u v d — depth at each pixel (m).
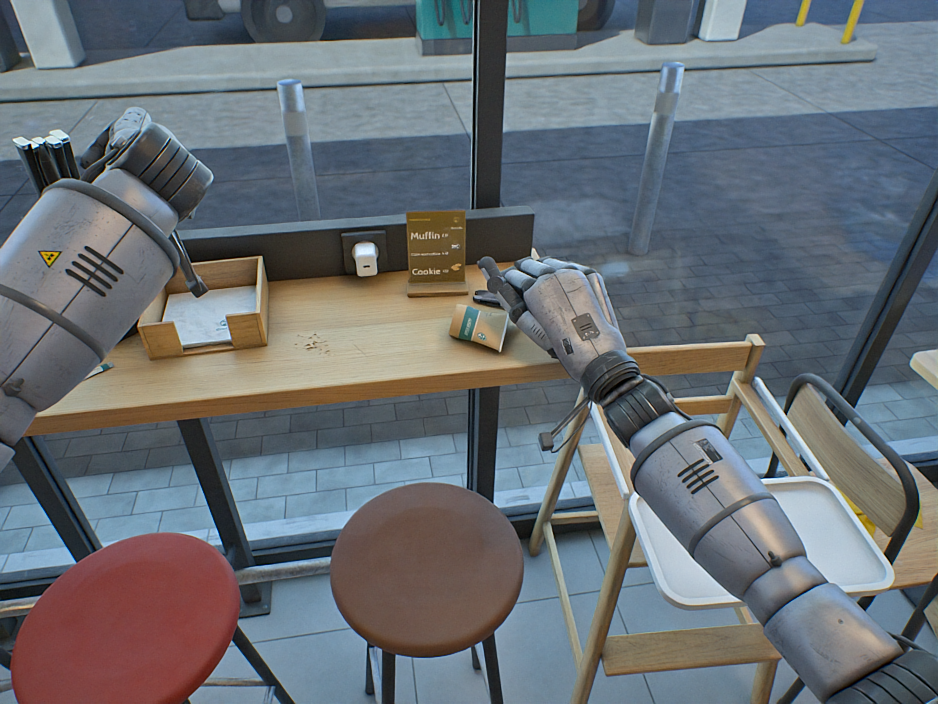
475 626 1.025
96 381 1.028
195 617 1.033
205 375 1.040
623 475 1.268
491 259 1.062
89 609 1.044
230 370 1.049
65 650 0.990
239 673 1.714
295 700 1.660
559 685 1.689
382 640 1.013
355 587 1.077
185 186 0.690
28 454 1.518
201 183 0.702
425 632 1.016
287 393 1.015
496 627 1.043
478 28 1.111
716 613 1.846
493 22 1.105
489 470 1.677
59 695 0.941
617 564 1.294
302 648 1.767
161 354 1.066
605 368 0.952
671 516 0.809
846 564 1.100
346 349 1.093
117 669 0.968
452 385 1.060
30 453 1.518
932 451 2.203
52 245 0.583
